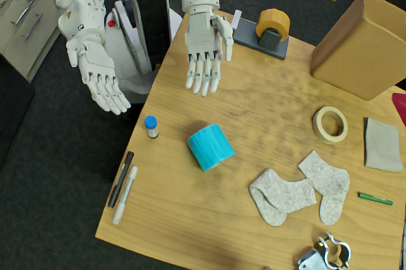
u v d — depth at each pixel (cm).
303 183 63.2
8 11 105.2
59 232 130.9
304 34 193.6
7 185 133.1
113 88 49.9
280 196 60.7
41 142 143.9
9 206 129.9
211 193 60.5
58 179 139.4
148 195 58.5
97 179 142.9
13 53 120.2
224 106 67.2
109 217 55.9
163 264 134.4
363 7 48.9
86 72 44.8
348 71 65.3
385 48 52.0
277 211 60.5
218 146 55.4
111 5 178.5
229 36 47.0
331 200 63.0
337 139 66.3
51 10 138.6
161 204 58.3
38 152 141.9
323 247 57.1
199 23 50.9
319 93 72.5
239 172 62.8
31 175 137.4
